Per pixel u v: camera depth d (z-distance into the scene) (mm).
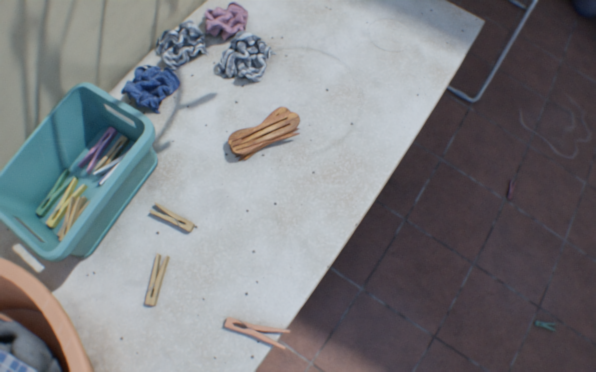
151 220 555
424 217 1388
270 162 590
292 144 602
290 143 602
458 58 671
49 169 549
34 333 480
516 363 1179
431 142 1507
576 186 1432
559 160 1477
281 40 684
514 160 1477
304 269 528
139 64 669
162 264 520
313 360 1204
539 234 1356
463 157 1481
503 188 1430
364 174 582
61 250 437
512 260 1320
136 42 652
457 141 1509
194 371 475
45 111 557
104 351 482
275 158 593
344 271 1316
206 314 504
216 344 489
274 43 682
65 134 550
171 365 477
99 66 608
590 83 1641
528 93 1608
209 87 645
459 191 1426
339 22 702
